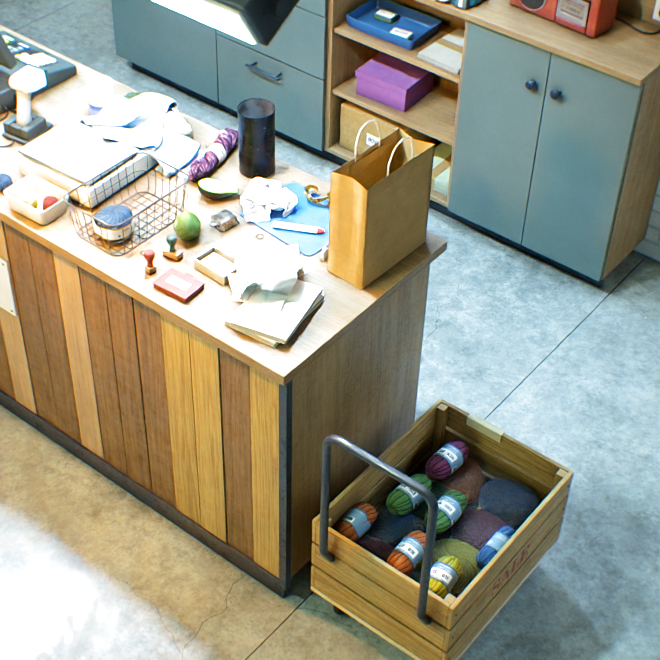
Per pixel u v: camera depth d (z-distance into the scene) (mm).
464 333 4378
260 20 993
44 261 3381
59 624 3458
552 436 4024
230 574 3595
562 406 4125
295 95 4963
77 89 3801
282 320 3001
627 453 3977
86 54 5721
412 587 3085
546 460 3391
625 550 3691
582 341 4361
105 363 3460
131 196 3400
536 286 4576
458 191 4675
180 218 3227
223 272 3149
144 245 3250
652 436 4034
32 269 3449
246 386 3071
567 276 4622
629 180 4246
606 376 4234
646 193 4455
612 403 4140
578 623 3498
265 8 991
